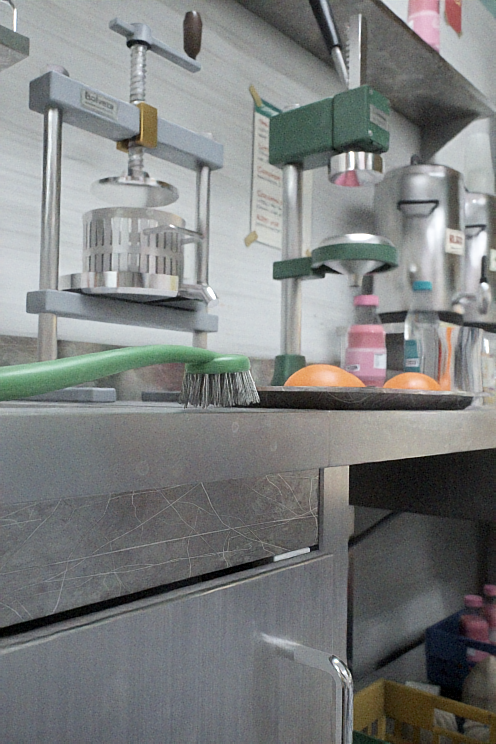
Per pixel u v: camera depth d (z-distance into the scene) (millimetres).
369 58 1583
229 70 1351
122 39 1145
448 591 2116
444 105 1827
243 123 1383
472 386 777
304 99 1546
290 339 1061
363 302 1188
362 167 969
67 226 1059
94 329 1097
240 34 1377
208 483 410
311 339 1560
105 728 331
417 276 1500
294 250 1065
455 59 2183
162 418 345
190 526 399
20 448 284
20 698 296
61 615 413
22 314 999
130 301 875
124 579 361
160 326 927
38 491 290
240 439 390
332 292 1628
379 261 961
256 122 1412
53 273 798
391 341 1708
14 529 312
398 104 1826
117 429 323
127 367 373
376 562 1779
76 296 809
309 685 461
